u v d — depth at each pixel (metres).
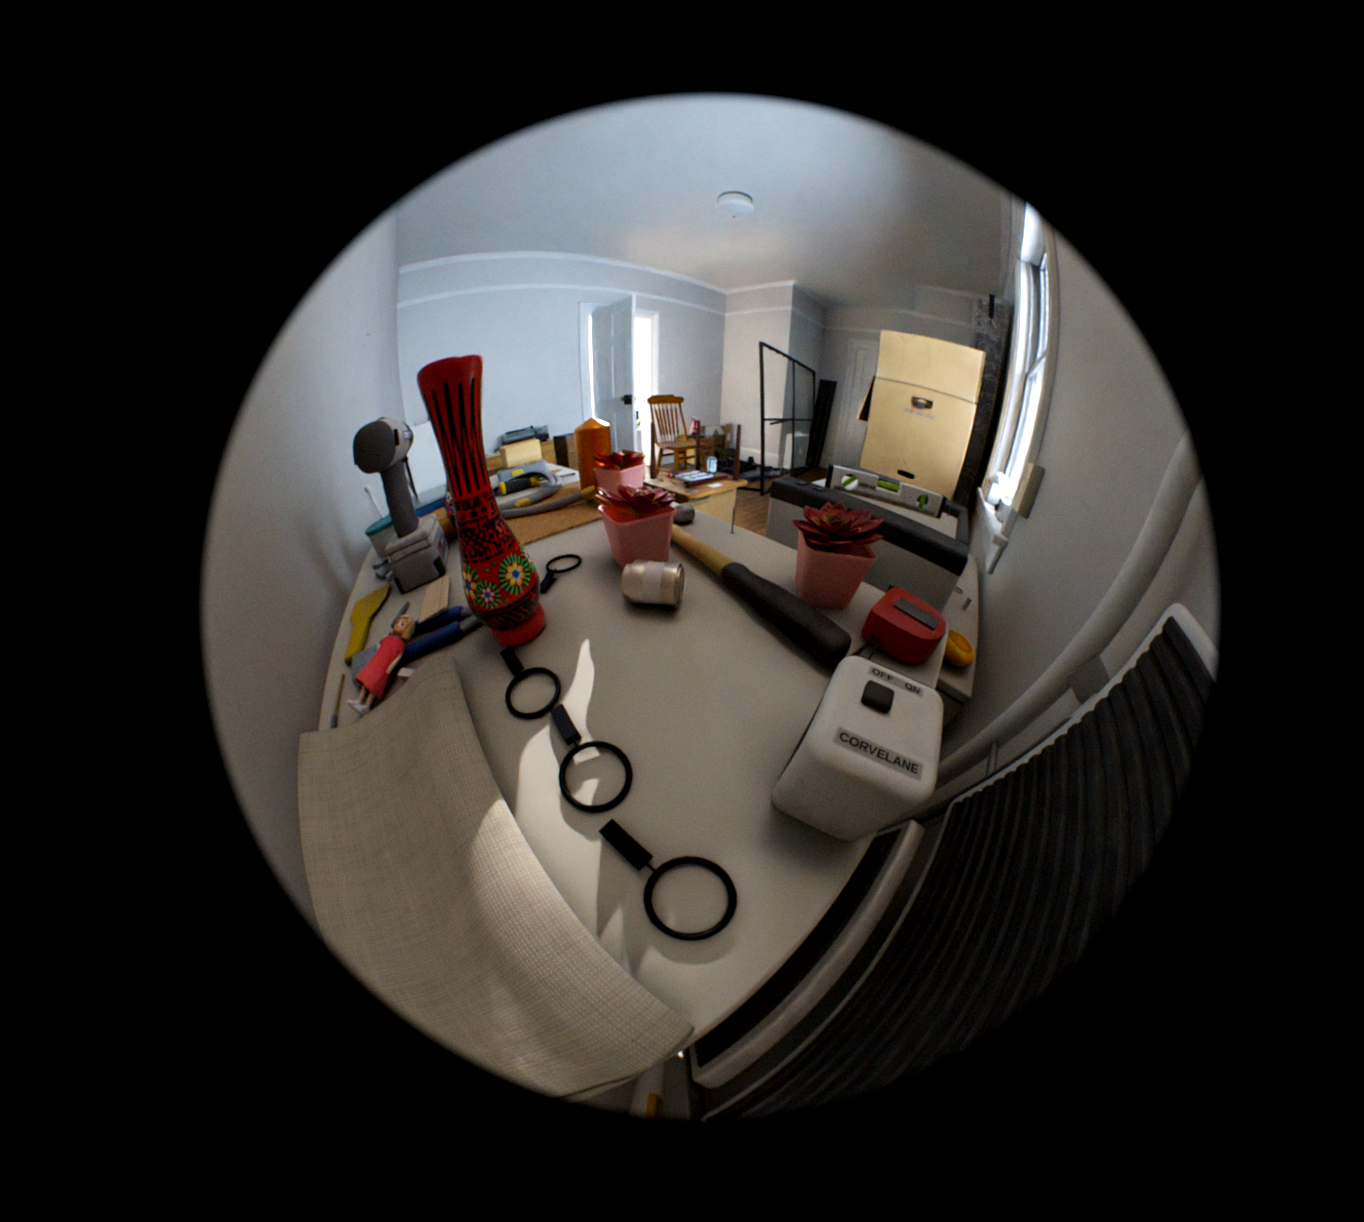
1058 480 0.261
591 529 0.426
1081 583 0.166
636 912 0.100
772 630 0.268
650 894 0.105
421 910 0.059
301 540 0.174
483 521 0.174
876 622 0.239
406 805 0.104
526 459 0.799
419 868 0.078
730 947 0.087
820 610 0.293
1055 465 0.275
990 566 0.575
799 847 0.129
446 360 0.097
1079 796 0.054
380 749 0.123
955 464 1.055
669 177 0.640
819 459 4.292
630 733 0.184
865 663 0.135
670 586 0.261
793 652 0.247
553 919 0.077
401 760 0.123
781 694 0.214
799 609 0.249
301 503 0.171
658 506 0.281
